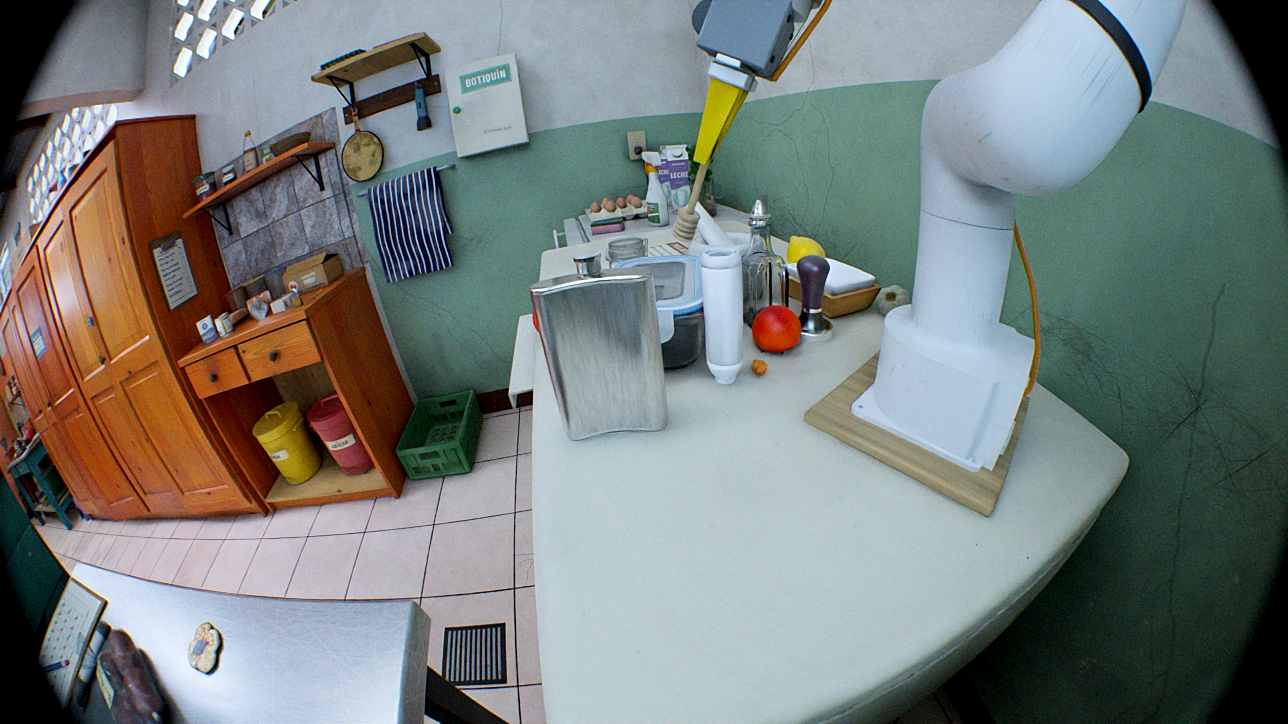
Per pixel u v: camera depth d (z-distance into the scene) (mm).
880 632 180
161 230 848
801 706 157
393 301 1649
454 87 1213
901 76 558
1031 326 453
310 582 1095
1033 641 410
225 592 957
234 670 145
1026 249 432
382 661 186
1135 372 269
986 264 223
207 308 1186
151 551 1009
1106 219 276
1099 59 70
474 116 1285
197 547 1130
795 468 310
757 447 338
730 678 178
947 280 248
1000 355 250
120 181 553
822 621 197
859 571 220
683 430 371
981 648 340
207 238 1169
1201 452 153
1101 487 199
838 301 507
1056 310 399
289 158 1094
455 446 1545
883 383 320
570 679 186
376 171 1382
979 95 134
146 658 105
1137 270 245
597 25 1308
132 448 980
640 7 1297
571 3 1240
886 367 313
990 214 207
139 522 1166
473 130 1309
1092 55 71
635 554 261
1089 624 295
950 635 167
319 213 1370
